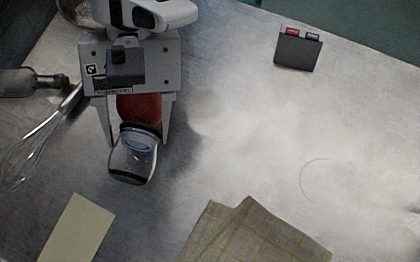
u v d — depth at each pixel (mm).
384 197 552
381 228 535
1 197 557
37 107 613
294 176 567
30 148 587
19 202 554
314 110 605
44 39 664
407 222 537
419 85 621
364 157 576
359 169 569
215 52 646
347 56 642
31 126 601
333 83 623
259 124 598
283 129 594
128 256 526
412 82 623
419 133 589
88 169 574
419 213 541
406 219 539
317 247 505
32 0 684
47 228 540
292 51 604
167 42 453
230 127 596
